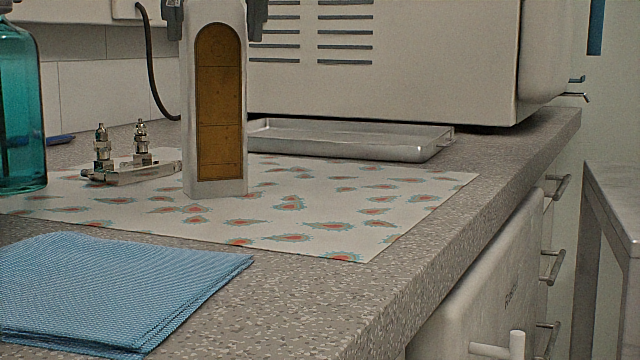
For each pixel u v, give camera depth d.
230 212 0.590
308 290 0.415
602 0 1.183
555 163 1.512
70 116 1.036
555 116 1.330
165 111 1.136
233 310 0.384
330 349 0.337
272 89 1.190
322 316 0.377
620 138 1.518
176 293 0.392
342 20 1.123
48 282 0.408
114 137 1.013
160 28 1.207
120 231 0.534
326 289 0.416
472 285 0.629
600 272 1.580
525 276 0.914
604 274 1.577
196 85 0.611
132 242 0.476
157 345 0.339
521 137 1.051
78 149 0.906
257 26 0.601
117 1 1.024
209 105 0.619
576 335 1.086
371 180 0.726
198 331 0.356
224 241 0.508
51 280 0.411
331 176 0.744
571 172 1.568
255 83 1.200
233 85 0.624
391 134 1.033
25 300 0.380
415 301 0.448
